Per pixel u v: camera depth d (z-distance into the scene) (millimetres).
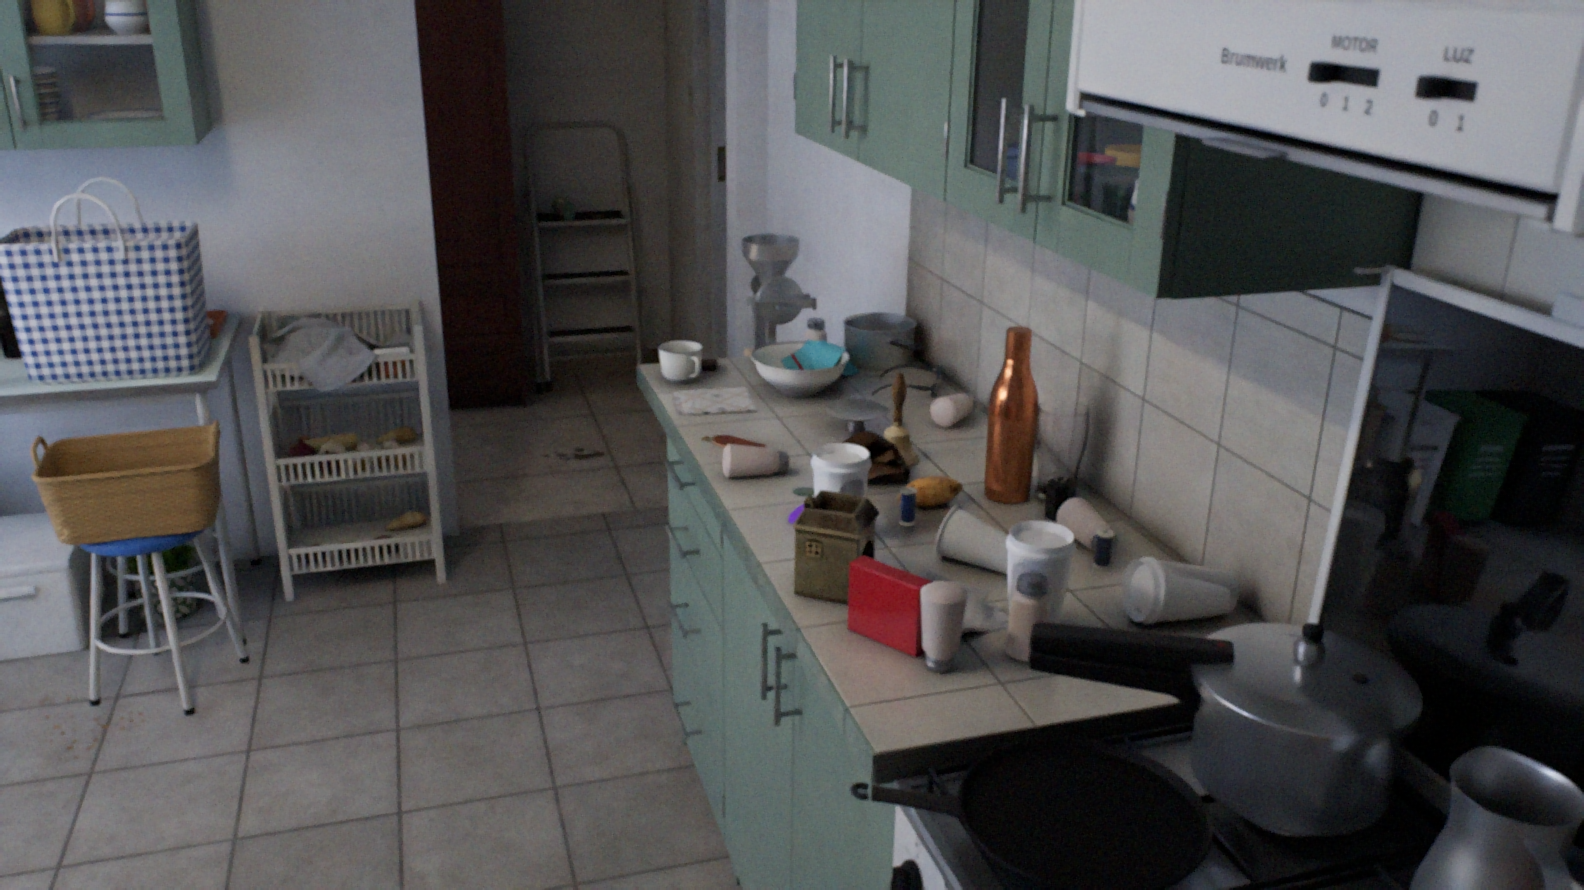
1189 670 1390
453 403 5176
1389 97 834
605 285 5546
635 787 2871
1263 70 952
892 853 1558
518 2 5057
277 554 3933
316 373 3430
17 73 3023
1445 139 792
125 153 3439
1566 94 707
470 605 3650
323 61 3501
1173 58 1060
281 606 3628
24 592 3268
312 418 3795
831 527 1751
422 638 3473
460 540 4047
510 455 4725
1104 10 1156
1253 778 1326
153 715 3108
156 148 3456
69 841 2669
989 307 2505
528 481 4499
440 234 4881
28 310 2989
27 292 2975
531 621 3569
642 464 4662
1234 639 1420
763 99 3884
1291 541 1682
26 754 2951
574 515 4236
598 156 5350
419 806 2796
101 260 2993
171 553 3495
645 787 2872
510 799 2824
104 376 3090
